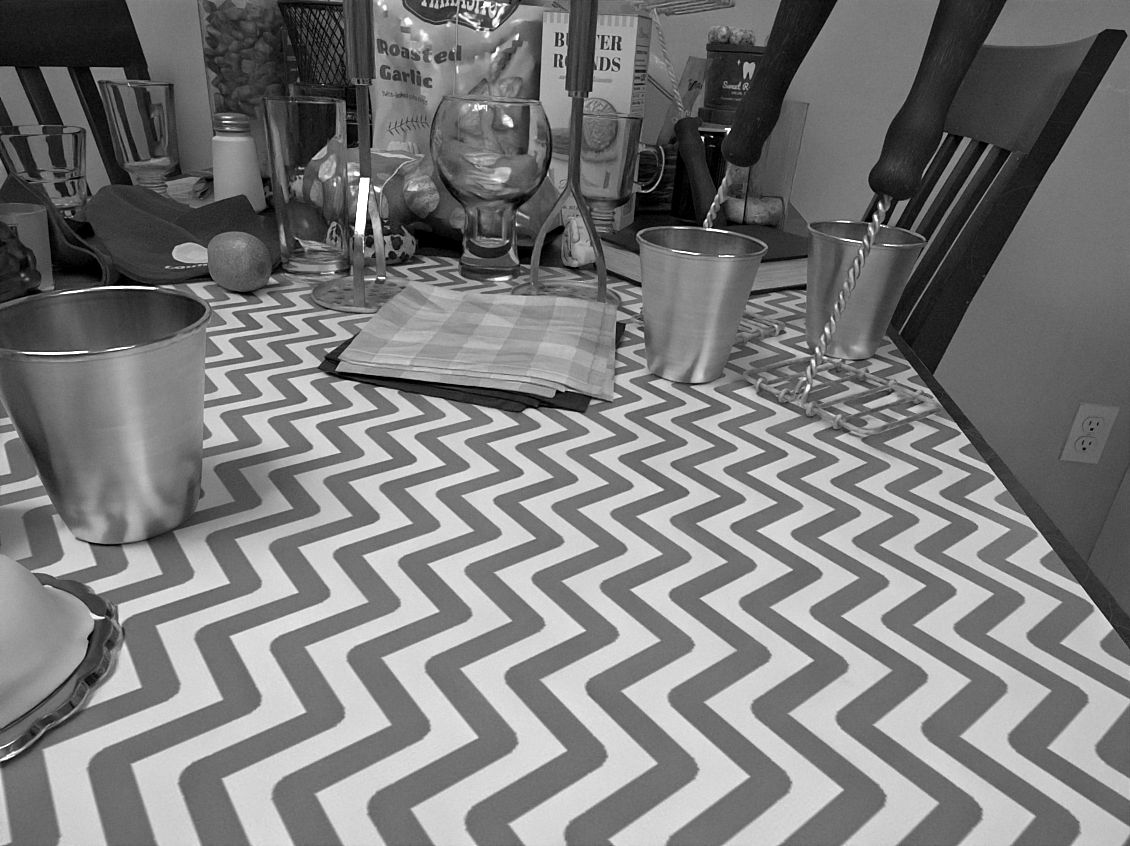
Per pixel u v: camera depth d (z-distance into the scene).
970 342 1.336
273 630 0.274
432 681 0.257
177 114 1.338
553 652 0.273
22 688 0.231
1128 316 1.285
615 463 0.403
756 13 1.167
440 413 0.445
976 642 0.292
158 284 0.631
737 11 1.169
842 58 1.178
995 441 1.406
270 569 0.305
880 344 0.609
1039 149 0.674
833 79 1.192
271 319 0.573
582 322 0.570
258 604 0.286
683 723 0.247
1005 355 1.338
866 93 1.194
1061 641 0.295
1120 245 1.241
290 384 0.469
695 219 0.998
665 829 0.213
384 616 0.285
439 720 0.242
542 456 0.405
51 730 0.229
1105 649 0.292
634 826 0.213
